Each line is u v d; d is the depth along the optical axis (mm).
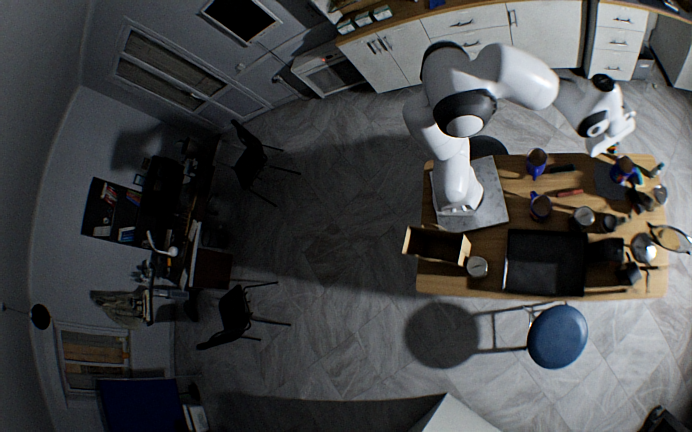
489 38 1394
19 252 1181
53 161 1976
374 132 2326
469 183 735
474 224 972
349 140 2467
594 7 710
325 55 2100
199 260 2404
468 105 371
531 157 882
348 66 2243
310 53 2235
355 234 2183
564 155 821
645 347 770
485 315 1496
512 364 1306
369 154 2297
